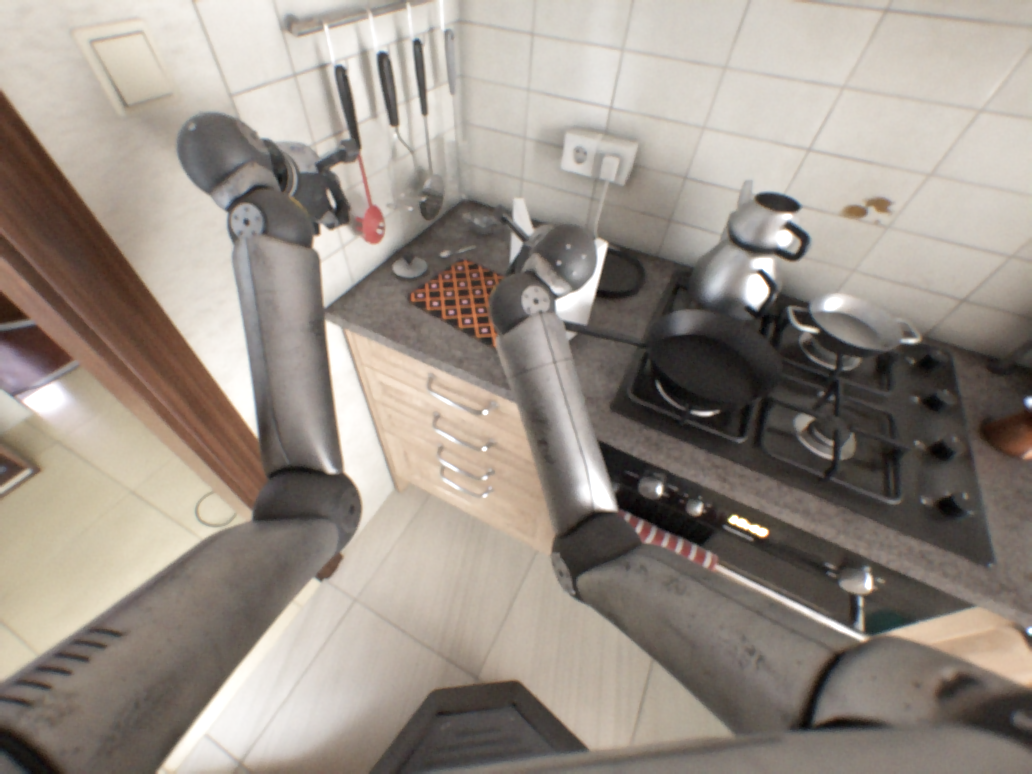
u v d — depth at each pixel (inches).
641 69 34.16
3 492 61.55
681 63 32.77
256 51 24.39
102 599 54.01
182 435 29.91
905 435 30.42
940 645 30.63
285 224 15.64
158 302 24.93
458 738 38.81
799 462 28.64
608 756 5.06
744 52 30.75
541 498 44.34
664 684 50.61
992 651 28.30
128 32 19.43
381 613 54.15
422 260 41.29
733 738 5.62
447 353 34.08
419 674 50.29
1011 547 25.75
